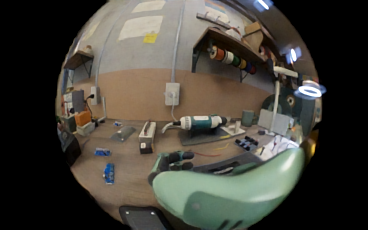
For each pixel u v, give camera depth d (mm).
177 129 366
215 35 258
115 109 380
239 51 341
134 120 408
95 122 226
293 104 510
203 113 528
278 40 599
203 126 282
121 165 121
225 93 543
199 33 411
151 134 250
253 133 324
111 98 360
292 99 527
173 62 404
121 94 377
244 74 562
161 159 67
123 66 346
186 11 338
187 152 99
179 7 312
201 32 412
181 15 329
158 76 417
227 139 292
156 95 435
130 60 351
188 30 390
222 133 329
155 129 343
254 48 420
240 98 591
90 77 264
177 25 364
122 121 366
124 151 171
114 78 343
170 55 407
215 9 365
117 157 139
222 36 254
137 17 261
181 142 260
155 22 318
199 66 462
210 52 313
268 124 403
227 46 328
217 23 402
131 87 388
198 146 251
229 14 405
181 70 442
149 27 320
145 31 323
